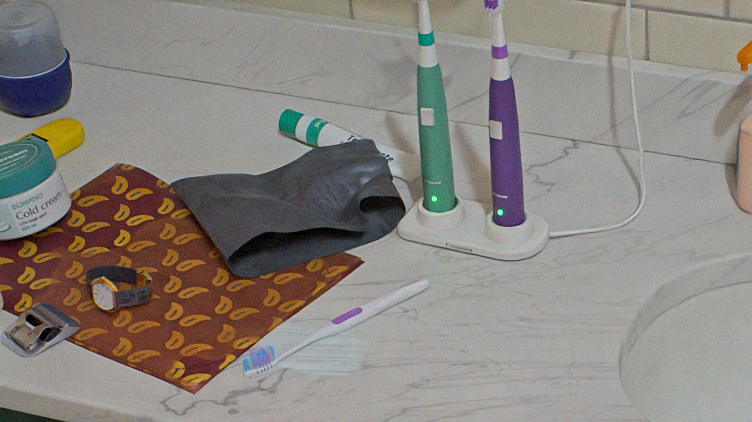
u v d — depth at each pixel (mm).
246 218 1650
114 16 1930
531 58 1783
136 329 1590
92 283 1603
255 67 1905
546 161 1793
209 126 1868
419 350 1558
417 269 1653
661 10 1732
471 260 1662
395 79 1853
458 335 1573
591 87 1779
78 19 1948
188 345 1570
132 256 1681
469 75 1819
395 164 1787
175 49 1927
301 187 1733
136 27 1928
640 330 1613
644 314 1611
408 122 1861
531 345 1558
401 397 1508
